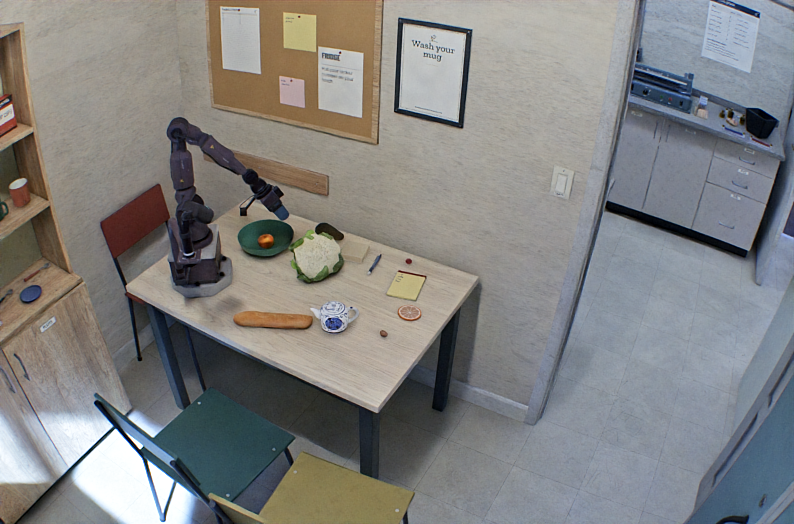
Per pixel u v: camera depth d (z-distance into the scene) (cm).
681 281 355.6
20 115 164.9
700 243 392.9
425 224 232.9
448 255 235.9
